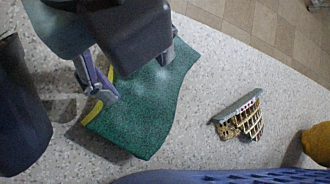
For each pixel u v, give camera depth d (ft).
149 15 0.225
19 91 0.449
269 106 1.085
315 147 1.095
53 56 0.664
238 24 4.888
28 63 0.633
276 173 0.909
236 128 0.954
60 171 0.695
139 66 0.289
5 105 0.416
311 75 6.381
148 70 0.708
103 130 0.661
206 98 0.913
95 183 0.748
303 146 1.191
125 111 0.686
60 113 0.686
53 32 0.256
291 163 1.230
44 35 0.256
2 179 0.611
